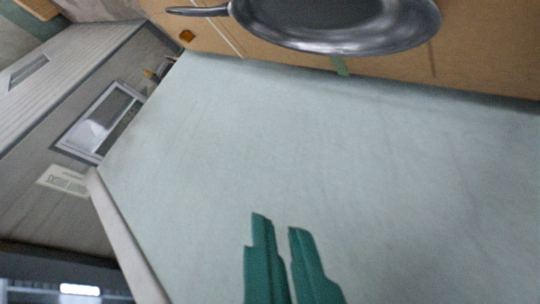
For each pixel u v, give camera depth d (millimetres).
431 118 286
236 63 579
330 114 351
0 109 2272
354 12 236
